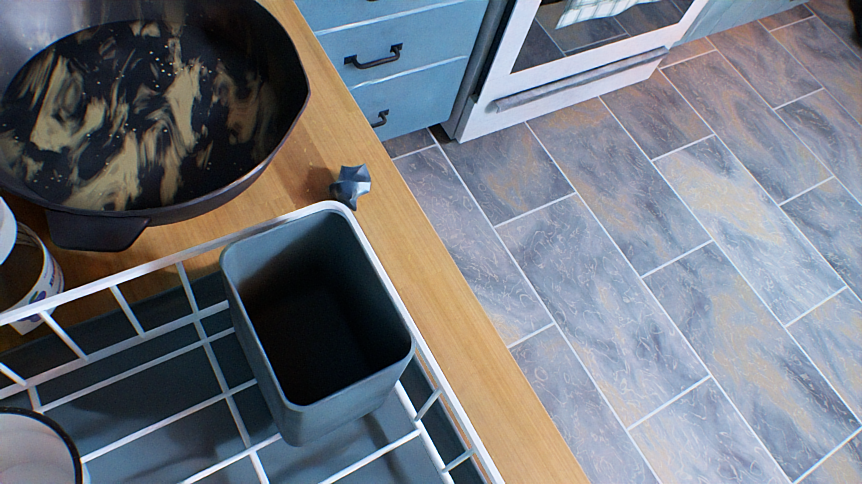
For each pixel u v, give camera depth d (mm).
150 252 454
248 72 547
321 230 358
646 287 1645
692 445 1450
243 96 533
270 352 405
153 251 454
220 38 560
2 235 334
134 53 532
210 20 555
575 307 1569
